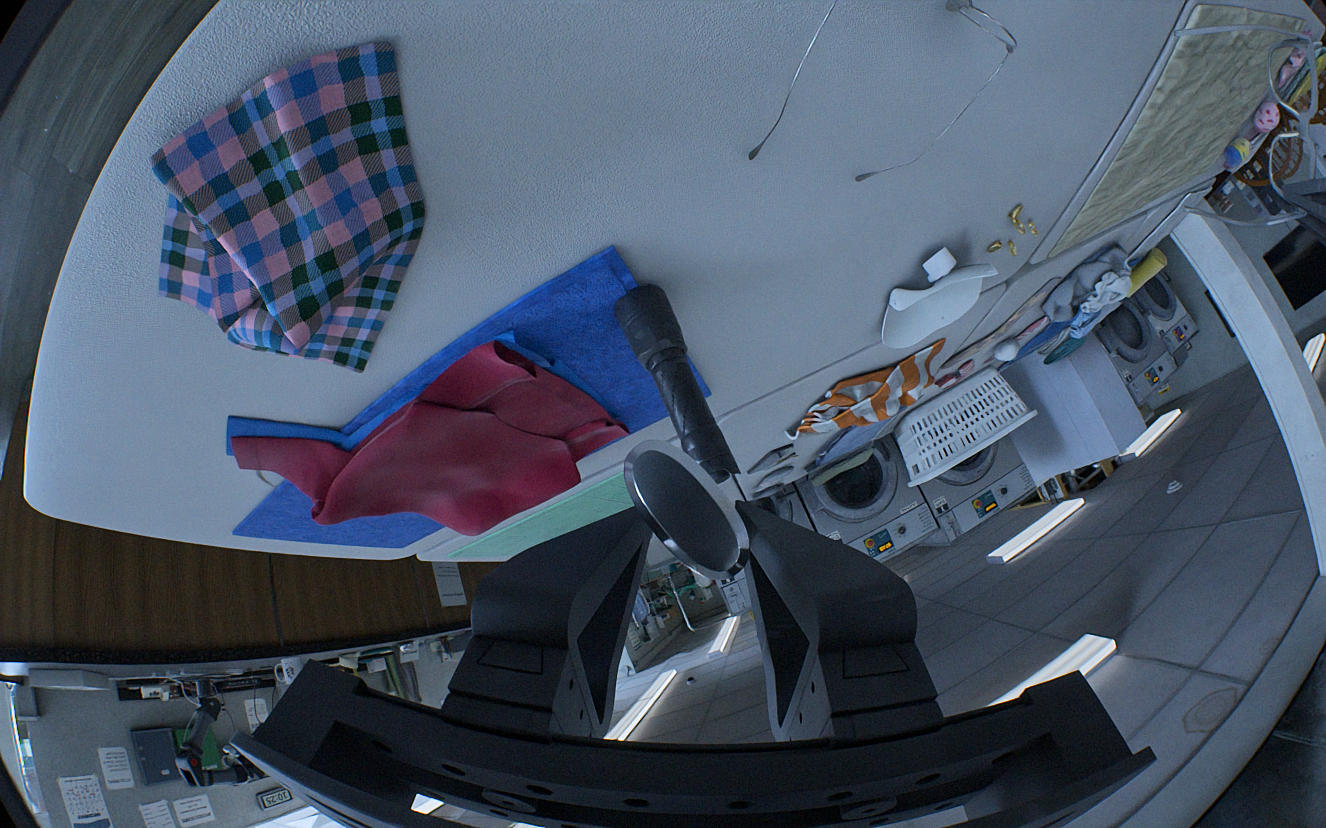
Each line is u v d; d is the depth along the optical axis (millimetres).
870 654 62
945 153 249
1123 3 104
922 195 292
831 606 65
